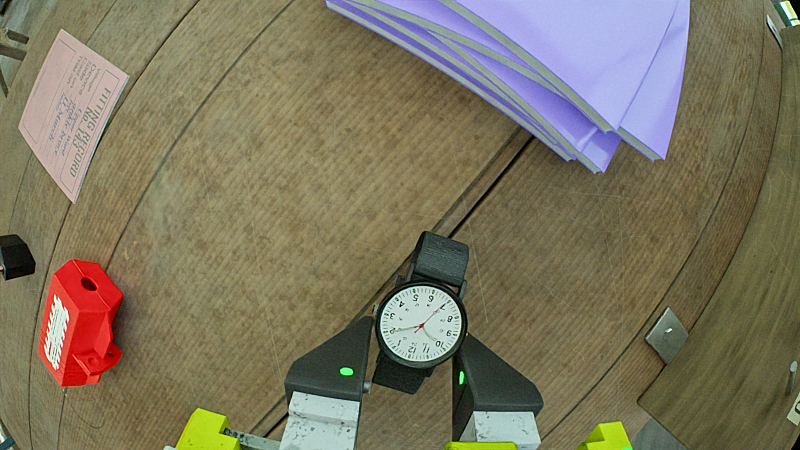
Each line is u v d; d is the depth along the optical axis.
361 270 0.194
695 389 0.156
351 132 0.189
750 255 0.170
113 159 0.192
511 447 0.091
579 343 0.196
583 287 0.193
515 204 0.191
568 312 0.195
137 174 0.192
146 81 0.187
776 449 0.055
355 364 0.124
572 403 0.199
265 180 0.191
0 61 0.906
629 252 0.192
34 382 0.210
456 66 0.159
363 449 0.203
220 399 0.202
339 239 0.193
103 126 0.188
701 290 0.193
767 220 0.164
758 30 0.172
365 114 0.188
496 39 0.131
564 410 0.200
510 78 0.141
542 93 0.141
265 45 0.185
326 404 0.106
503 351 0.197
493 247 0.192
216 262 0.195
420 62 0.185
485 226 0.192
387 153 0.190
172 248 0.195
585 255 0.192
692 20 0.177
